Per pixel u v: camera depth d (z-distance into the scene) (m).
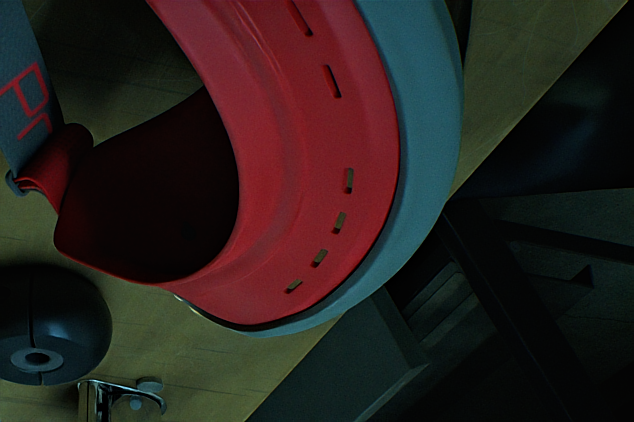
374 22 0.153
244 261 0.215
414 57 0.159
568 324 2.228
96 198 0.261
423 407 1.948
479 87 0.276
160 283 0.235
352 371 1.764
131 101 0.283
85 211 0.260
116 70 0.273
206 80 0.165
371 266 0.205
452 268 1.590
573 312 2.190
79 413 0.401
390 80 0.162
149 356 0.390
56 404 0.421
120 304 0.363
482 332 1.735
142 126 0.266
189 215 0.264
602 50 1.078
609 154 1.209
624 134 1.181
